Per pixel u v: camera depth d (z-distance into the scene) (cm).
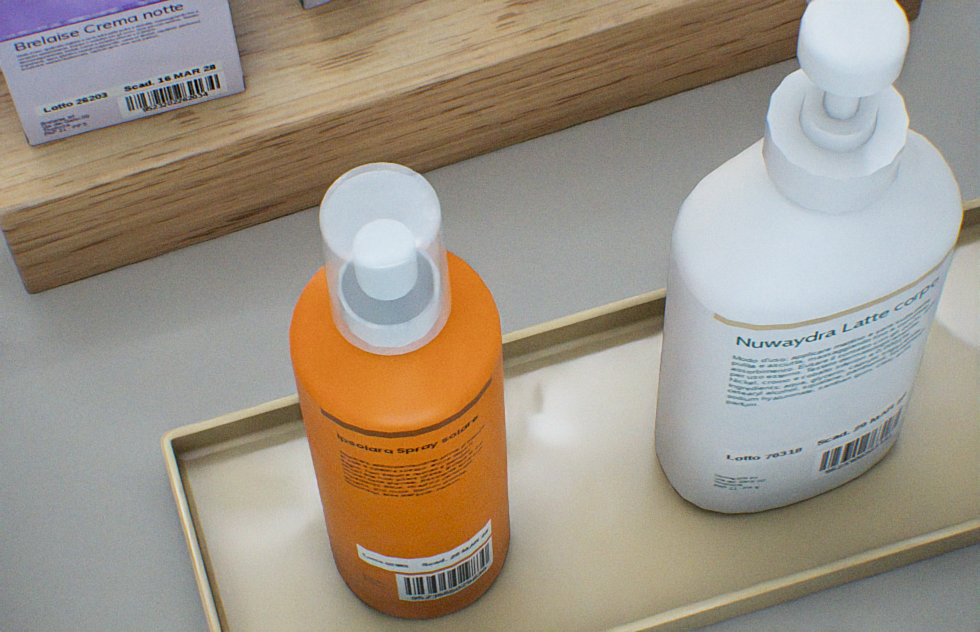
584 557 67.8
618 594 67.3
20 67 65.9
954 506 68.2
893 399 64.7
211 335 71.9
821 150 54.3
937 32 76.3
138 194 69.9
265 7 71.4
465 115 72.2
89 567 68.5
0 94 70.3
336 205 73.9
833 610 67.1
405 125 71.6
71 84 67.3
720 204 57.2
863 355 60.7
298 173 71.8
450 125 72.4
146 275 73.0
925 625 66.8
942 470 68.7
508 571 67.7
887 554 66.3
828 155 54.2
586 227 73.3
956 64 75.7
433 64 70.3
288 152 70.7
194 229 72.6
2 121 69.8
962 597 67.2
